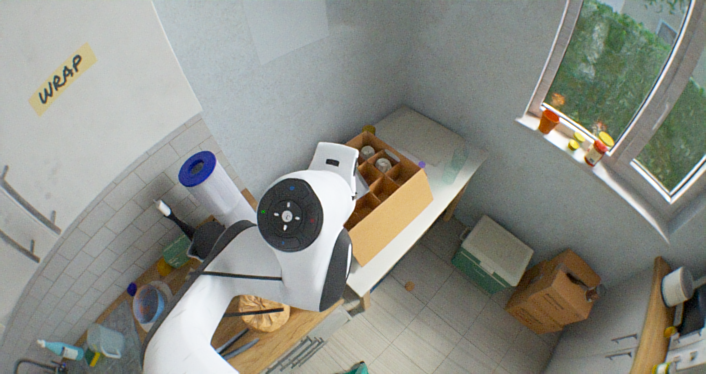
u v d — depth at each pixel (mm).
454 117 1298
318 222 221
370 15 898
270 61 735
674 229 513
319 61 881
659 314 456
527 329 1291
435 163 1192
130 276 696
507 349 1237
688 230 431
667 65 354
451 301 1479
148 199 646
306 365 1284
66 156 205
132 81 251
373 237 886
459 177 1143
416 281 1581
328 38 839
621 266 846
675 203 510
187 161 611
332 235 255
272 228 221
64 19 110
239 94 726
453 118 1308
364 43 982
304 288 252
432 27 1022
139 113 287
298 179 234
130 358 531
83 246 483
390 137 1312
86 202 264
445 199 1075
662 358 333
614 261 880
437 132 1323
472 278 1533
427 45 1116
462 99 1181
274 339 630
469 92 1121
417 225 1009
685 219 450
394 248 956
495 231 1386
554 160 958
